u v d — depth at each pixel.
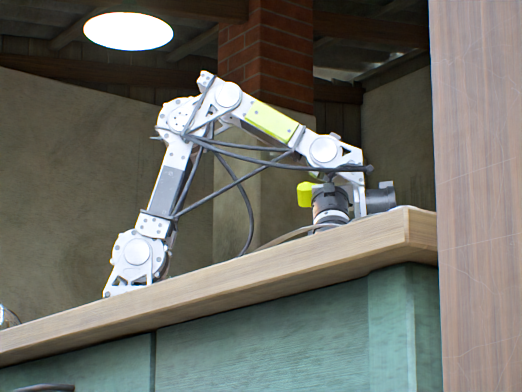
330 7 5.517
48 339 1.475
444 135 0.677
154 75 5.736
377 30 5.420
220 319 1.258
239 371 1.213
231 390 1.219
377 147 6.425
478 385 0.623
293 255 1.078
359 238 1.004
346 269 1.049
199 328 1.289
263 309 1.196
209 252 5.669
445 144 0.675
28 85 5.254
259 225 4.620
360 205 1.779
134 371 1.381
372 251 0.988
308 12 5.057
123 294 1.332
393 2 5.460
